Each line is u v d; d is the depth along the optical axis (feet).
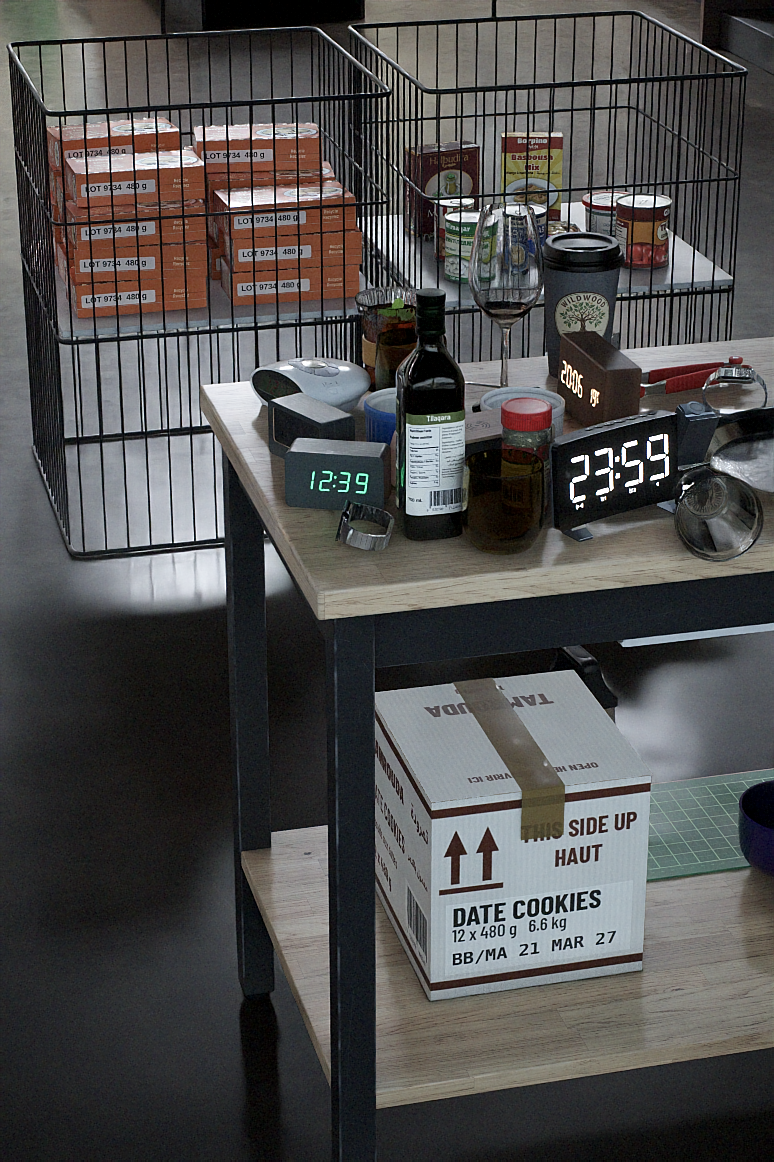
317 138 14.637
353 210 14.184
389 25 15.489
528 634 7.763
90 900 10.803
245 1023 9.929
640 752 12.074
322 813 11.516
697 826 9.925
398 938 9.161
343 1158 8.352
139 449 15.938
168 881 10.951
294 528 7.866
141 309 13.808
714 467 8.340
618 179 22.260
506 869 8.633
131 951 10.423
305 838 9.856
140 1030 9.884
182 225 13.957
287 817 11.482
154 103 25.088
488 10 29.642
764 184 22.092
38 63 26.878
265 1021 9.942
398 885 9.059
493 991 8.830
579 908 8.778
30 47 27.665
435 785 8.553
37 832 11.355
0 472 15.563
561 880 8.708
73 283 13.984
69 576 14.057
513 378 9.208
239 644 9.397
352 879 7.919
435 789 8.526
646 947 9.111
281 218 14.071
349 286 14.309
